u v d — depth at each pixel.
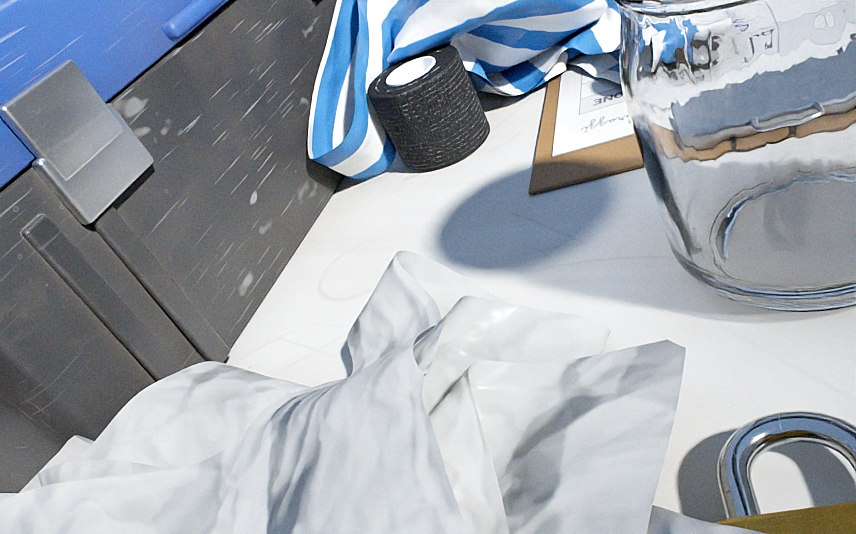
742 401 0.222
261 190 0.394
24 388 0.273
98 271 0.301
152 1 0.343
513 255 0.328
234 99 0.383
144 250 0.316
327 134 0.439
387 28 0.456
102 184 0.299
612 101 0.392
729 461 0.192
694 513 0.201
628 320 0.268
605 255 0.302
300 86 0.435
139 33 0.334
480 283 0.322
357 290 0.360
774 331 0.237
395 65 0.435
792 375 0.222
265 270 0.391
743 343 0.239
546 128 0.402
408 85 0.399
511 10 0.406
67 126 0.289
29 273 0.275
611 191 0.335
